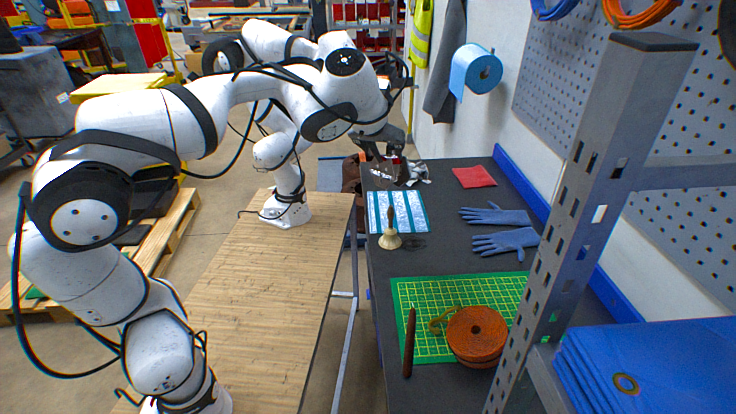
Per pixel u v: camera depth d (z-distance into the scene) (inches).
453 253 50.16
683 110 32.50
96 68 232.76
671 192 34.13
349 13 222.55
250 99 27.34
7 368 75.24
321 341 79.93
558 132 51.54
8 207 121.95
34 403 69.43
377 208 58.57
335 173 130.50
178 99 21.19
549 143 53.93
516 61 64.02
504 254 49.94
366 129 30.05
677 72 11.07
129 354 25.44
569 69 49.36
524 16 60.49
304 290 49.41
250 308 47.01
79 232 18.48
